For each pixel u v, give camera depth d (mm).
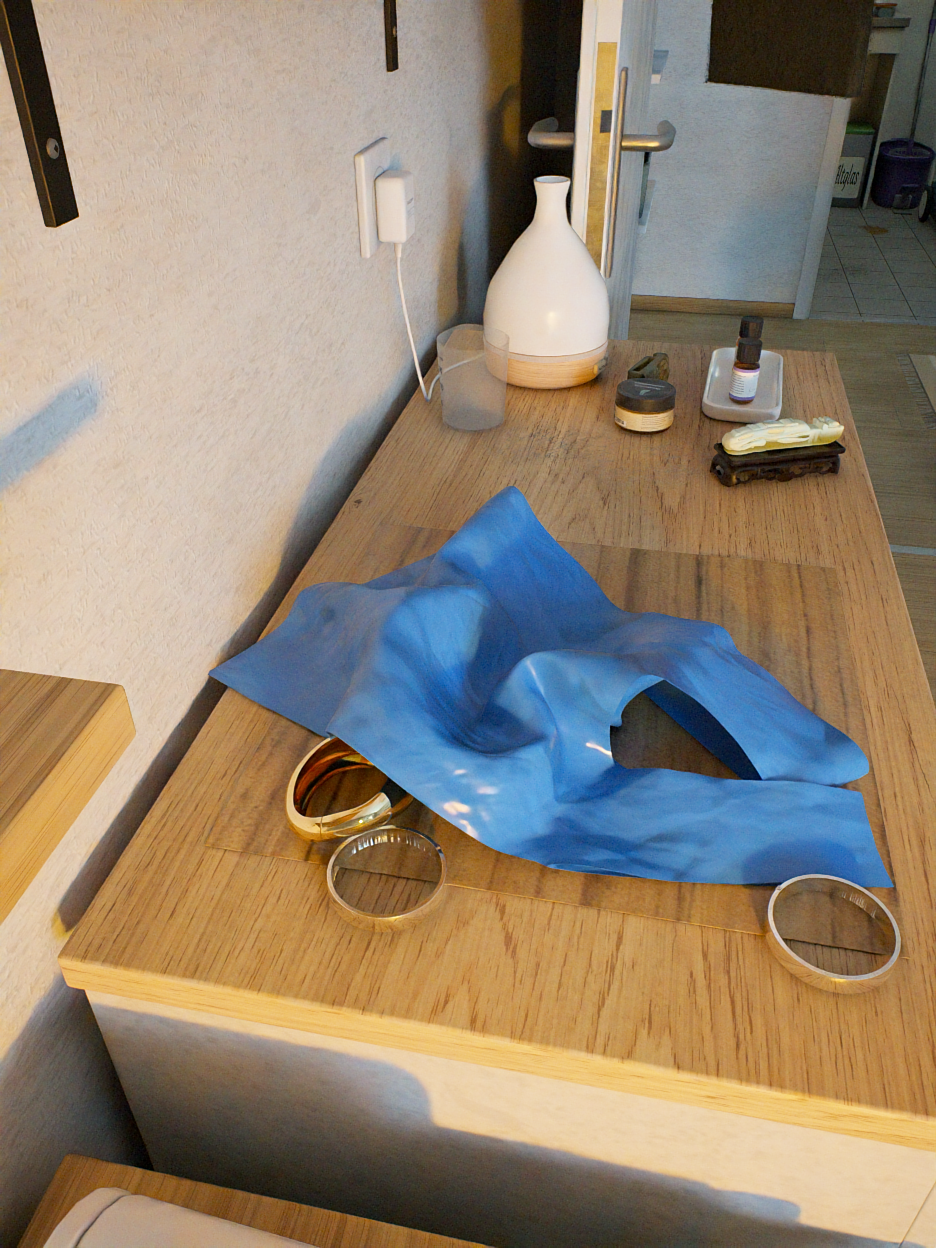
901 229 4904
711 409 950
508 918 478
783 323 3765
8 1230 486
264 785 552
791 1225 476
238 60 589
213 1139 550
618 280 1527
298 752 574
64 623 475
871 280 4209
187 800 544
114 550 513
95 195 460
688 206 3668
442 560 649
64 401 455
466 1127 485
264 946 466
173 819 533
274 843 517
